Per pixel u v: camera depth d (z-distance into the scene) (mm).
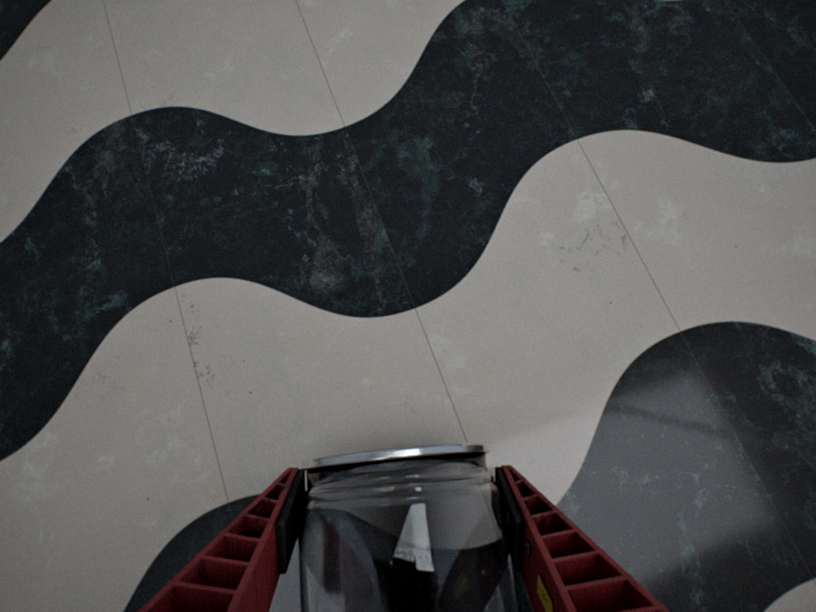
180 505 195
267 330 211
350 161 229
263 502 152
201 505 195
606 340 200
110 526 195
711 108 223
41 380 212
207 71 248
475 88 234
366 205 223
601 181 218
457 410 197
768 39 230
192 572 121
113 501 197
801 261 203
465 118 231
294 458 197
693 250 207
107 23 260
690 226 210
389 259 215
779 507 180
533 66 235
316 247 219
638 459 188
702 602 174
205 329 213
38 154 242
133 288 220
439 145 228
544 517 142
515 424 194
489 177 222
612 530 182
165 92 246
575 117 227
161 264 222
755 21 233
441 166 225
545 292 207
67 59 256
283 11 254
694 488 184
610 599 115
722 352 196
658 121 223
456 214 219
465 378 200
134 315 217
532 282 208
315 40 248
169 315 216
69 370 213
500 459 191
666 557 179
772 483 183
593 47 236
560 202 217
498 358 201
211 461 199
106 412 207
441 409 198
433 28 245
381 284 213
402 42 244
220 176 232
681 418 190
